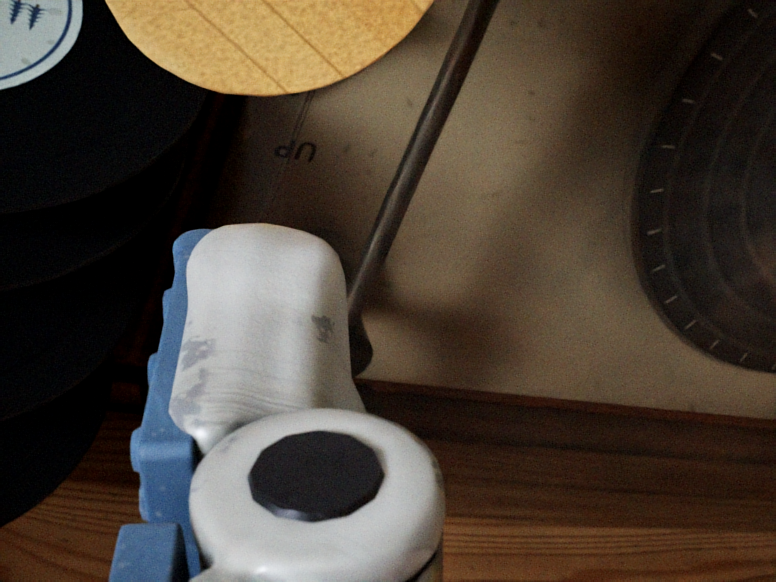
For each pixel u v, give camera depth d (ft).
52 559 1.698
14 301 1.336
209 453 0.261
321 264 0.321
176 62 0.804
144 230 1.468
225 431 0.268
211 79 0.817
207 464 0.256
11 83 1.175
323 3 0.804
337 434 0.260
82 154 1.157
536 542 2.069
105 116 1.198
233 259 0.318
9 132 1.138
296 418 0.267
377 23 0.822
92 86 1.216
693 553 2.185
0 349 1.293
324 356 0.299
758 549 2.256
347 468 0.251
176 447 0.266
